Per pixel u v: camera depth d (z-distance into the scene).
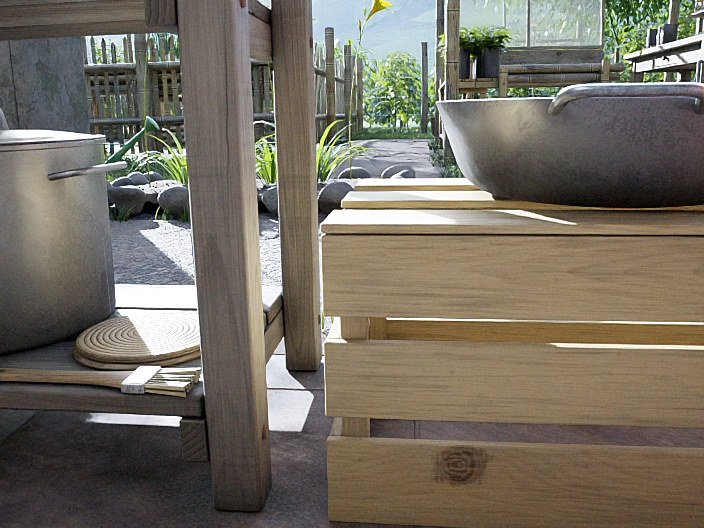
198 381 0.568
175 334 0.650
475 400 0.503
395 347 0.500
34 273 0.635
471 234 0.478
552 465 0.509
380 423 0.716
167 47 5.459
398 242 0.480
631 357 0.481
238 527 0.538
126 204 2.193
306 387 0.815
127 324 0.683
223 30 0.463
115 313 0.770
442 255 0.479
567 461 0.506
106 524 0.544
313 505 0.567
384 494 0.531
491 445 0.513
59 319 0.663
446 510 0.529
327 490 0.590
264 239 1.781
